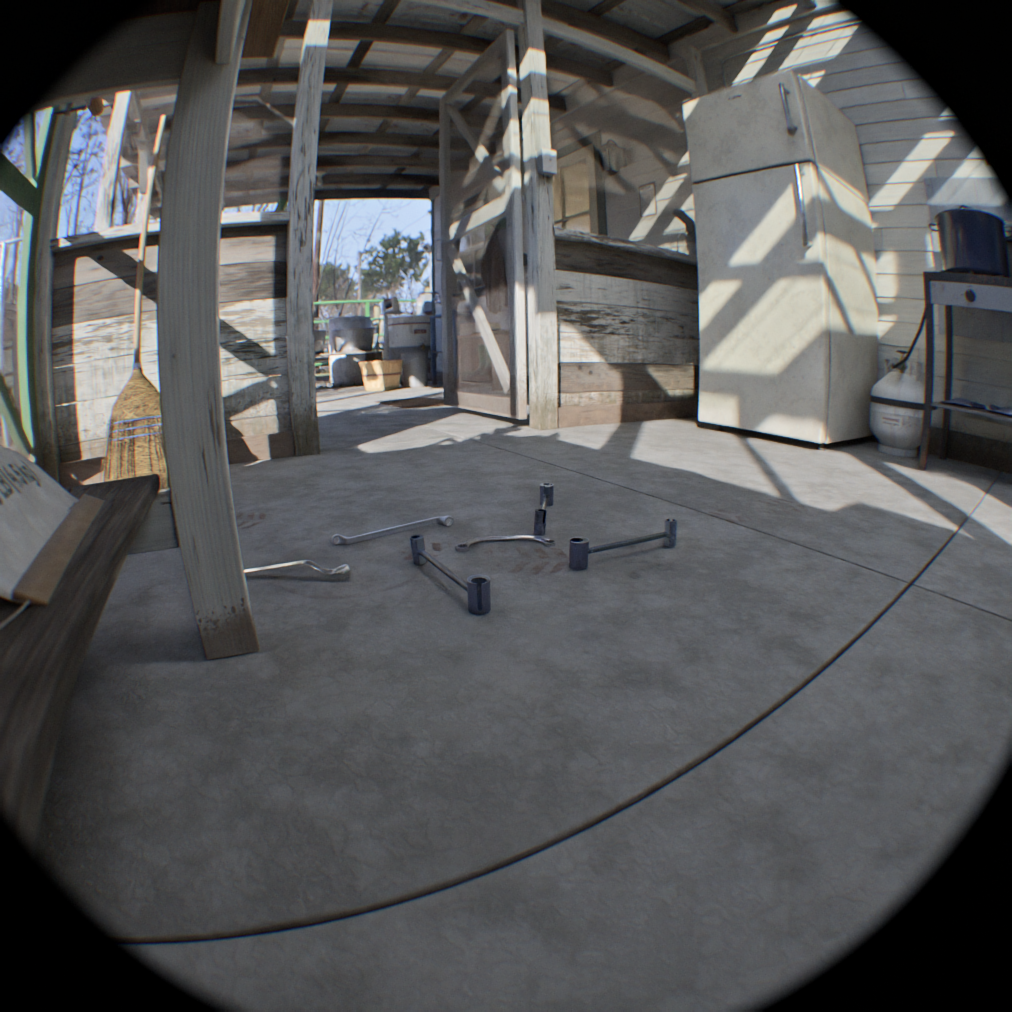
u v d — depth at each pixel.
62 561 0.259
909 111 1.346
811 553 0.818
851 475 1.385
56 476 1.381
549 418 2.289
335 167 4.866
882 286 1.837
